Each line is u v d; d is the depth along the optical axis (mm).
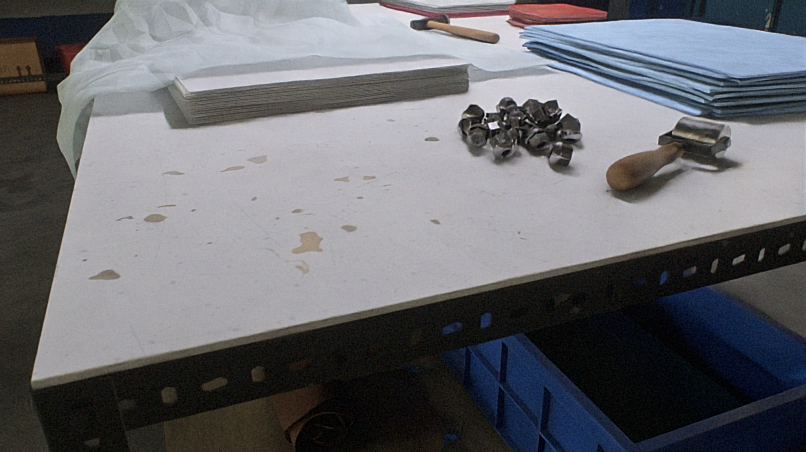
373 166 620
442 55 962
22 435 1347
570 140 681
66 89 923
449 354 1237
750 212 509
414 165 622
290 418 995
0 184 2765
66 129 838
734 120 764
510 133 646
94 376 333
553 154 605
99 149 681
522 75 1023
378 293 398
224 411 1121
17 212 2473
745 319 1006
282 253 450
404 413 1112
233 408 1128
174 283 412
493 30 1527
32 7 4919
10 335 1694
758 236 492
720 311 1052
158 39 1047
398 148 672
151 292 402
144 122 781
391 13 1899
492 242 463
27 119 3789
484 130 659
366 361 396
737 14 5685
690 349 1131
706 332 1089
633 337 1139
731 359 1046
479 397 1131
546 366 876
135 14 1059
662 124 750
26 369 1558
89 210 526
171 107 850
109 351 344
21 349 1635
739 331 1022
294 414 994
